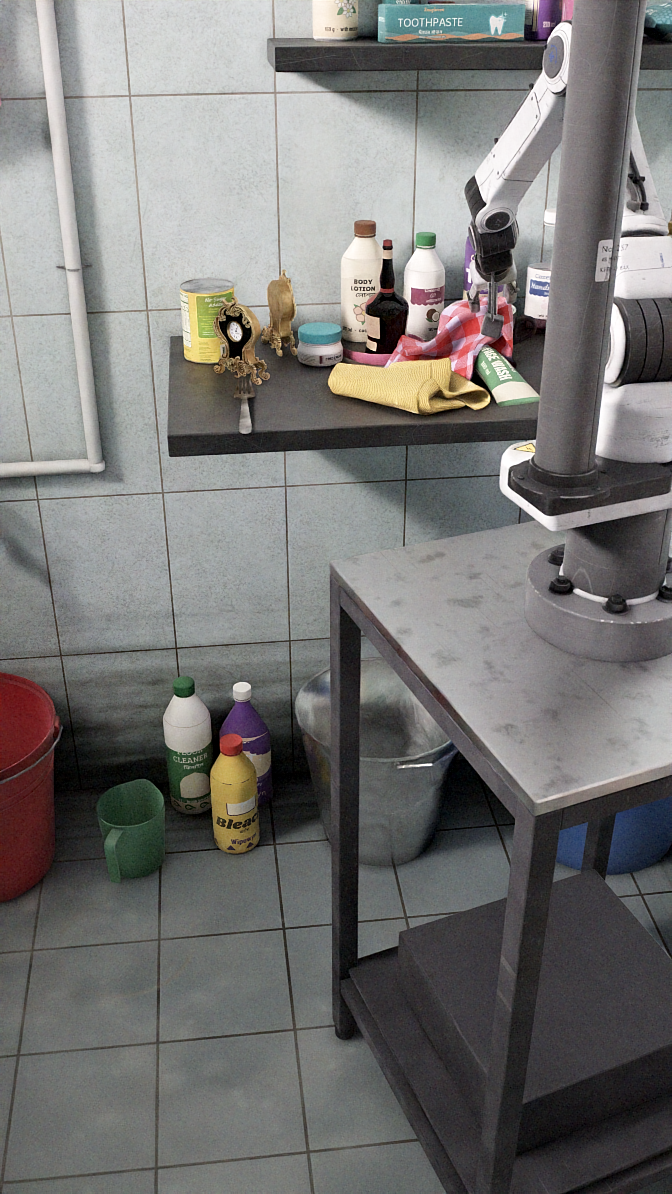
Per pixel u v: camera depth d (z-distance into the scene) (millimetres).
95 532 1869
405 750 2083
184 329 1601
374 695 2054
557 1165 1312
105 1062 1612
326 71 1423
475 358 1528
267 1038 1649
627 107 827
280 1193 1441
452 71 1578
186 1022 1673
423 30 1444
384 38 1440
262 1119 1534
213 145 1590
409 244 1694
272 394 1498
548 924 1504
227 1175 1462
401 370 1479
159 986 1731
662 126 1650
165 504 1859
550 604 1098
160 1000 1708
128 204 1616
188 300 1568
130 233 1637
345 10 1452
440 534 1950
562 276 894
